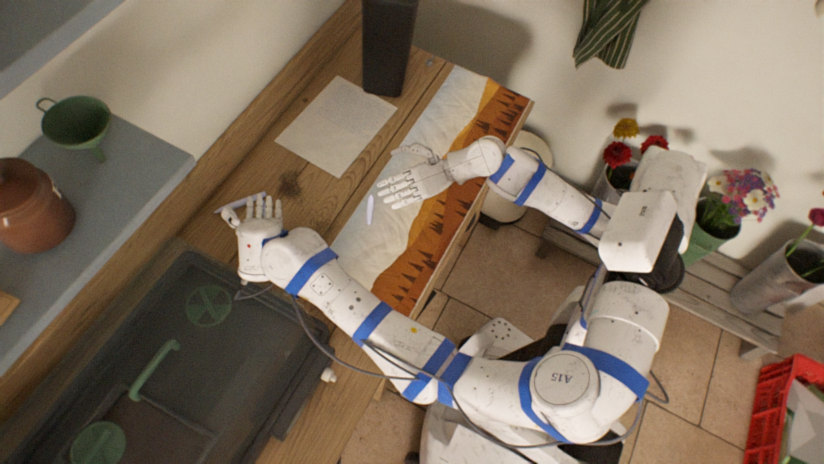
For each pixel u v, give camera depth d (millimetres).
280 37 1389
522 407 782
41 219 730
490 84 1675
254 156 1466
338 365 1227
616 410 737
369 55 1481
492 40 2072
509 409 811
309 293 941
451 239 1408
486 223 2426
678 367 2248
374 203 1434
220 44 1181
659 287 787
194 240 1333
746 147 1915
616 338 762
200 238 1337
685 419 2150
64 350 1145
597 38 1747
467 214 1449
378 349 911
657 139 1941
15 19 559
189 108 1186
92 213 815
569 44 1931
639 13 1676
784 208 2036
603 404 731
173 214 1280
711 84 1797
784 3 1516
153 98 1069
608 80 1969
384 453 1974
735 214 1814
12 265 765
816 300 2291
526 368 798
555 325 1257
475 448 1653
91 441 895
